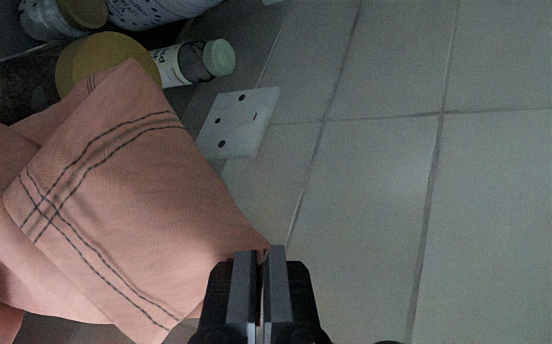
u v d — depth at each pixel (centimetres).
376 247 25.1
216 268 11.0
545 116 24.3
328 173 30.3
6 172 15.2
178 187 11.5
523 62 27.1
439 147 26.8
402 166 27.4
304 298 9.8
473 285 21.2
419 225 24.5
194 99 46.1
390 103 31.0
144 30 50.8
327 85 35.9
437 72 30.3
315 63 38.5
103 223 11.8
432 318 21.3
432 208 24.7
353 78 34.7
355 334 22.9
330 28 40.3
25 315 39.8
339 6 41.6
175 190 11.5
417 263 23.5
